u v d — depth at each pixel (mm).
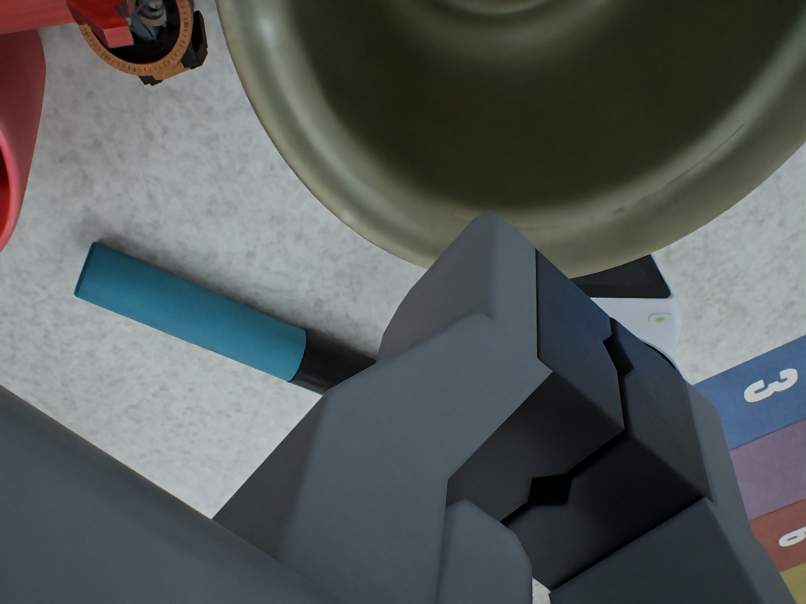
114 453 515
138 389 480
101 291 389
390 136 275
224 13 216
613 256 289
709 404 70
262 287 440
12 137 270
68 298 430
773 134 265
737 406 1606
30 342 446
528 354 52
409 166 273
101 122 366
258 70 228
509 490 61
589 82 325
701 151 276
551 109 324
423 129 298
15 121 276
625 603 61
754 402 1604
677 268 468
